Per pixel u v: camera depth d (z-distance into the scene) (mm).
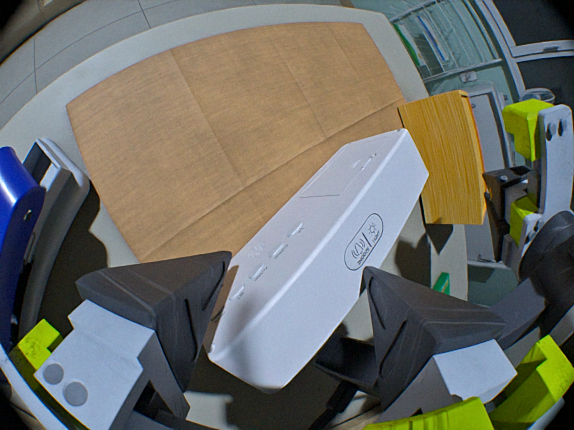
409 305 51
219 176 126
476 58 823
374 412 211
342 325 182
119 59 92
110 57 89
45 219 64
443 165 198
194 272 63
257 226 138
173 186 113
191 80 115
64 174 67
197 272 63
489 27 596
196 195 120
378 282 75
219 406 125
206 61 118
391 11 1037
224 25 126
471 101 803
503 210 98
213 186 125
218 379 127
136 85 98
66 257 83
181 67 111
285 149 147
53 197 65
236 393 132
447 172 197
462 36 797
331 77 168
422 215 246
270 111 141
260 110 138
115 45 88
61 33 389
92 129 87
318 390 172
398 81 230
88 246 91
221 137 126
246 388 137
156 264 62
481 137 863
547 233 56
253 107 135
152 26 652
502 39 585
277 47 143
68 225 80
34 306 57
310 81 157
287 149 148
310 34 158
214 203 125
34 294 57
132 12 580
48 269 69
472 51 813
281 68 145
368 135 188
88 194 91
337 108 170
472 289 1777
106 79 87
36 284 59
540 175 60
